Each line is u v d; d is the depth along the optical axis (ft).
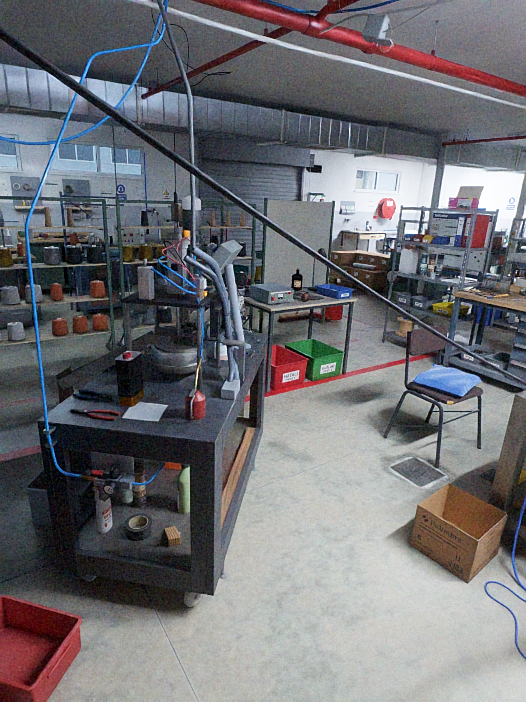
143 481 6.634
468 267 21.399
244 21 9.289
